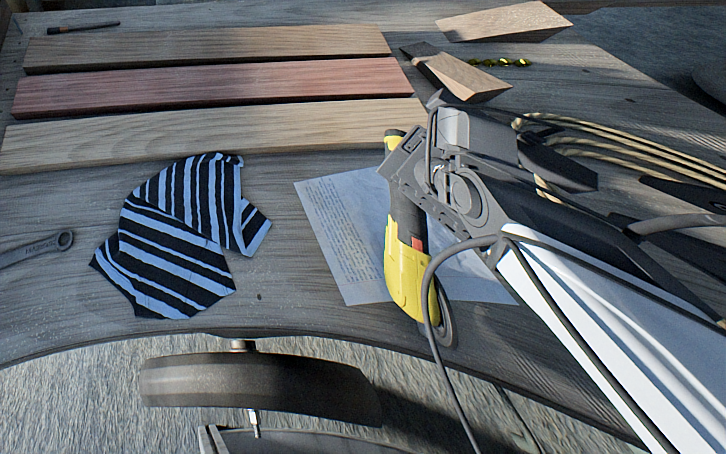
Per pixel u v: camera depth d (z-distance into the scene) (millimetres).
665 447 332
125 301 680
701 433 347
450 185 471
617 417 668
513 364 671
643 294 391
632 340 367
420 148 607
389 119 828
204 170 796
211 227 728
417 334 670
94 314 673
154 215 738
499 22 987
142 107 878
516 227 411
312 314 670
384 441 1048
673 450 332
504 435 1080
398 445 1048
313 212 753
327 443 936
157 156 799
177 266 700
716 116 908
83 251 724
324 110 842
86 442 1038
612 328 370
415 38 1007
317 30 982
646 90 932
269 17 1064
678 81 1598
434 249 728
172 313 667
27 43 1032
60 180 802
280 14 1070
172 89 883
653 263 416
